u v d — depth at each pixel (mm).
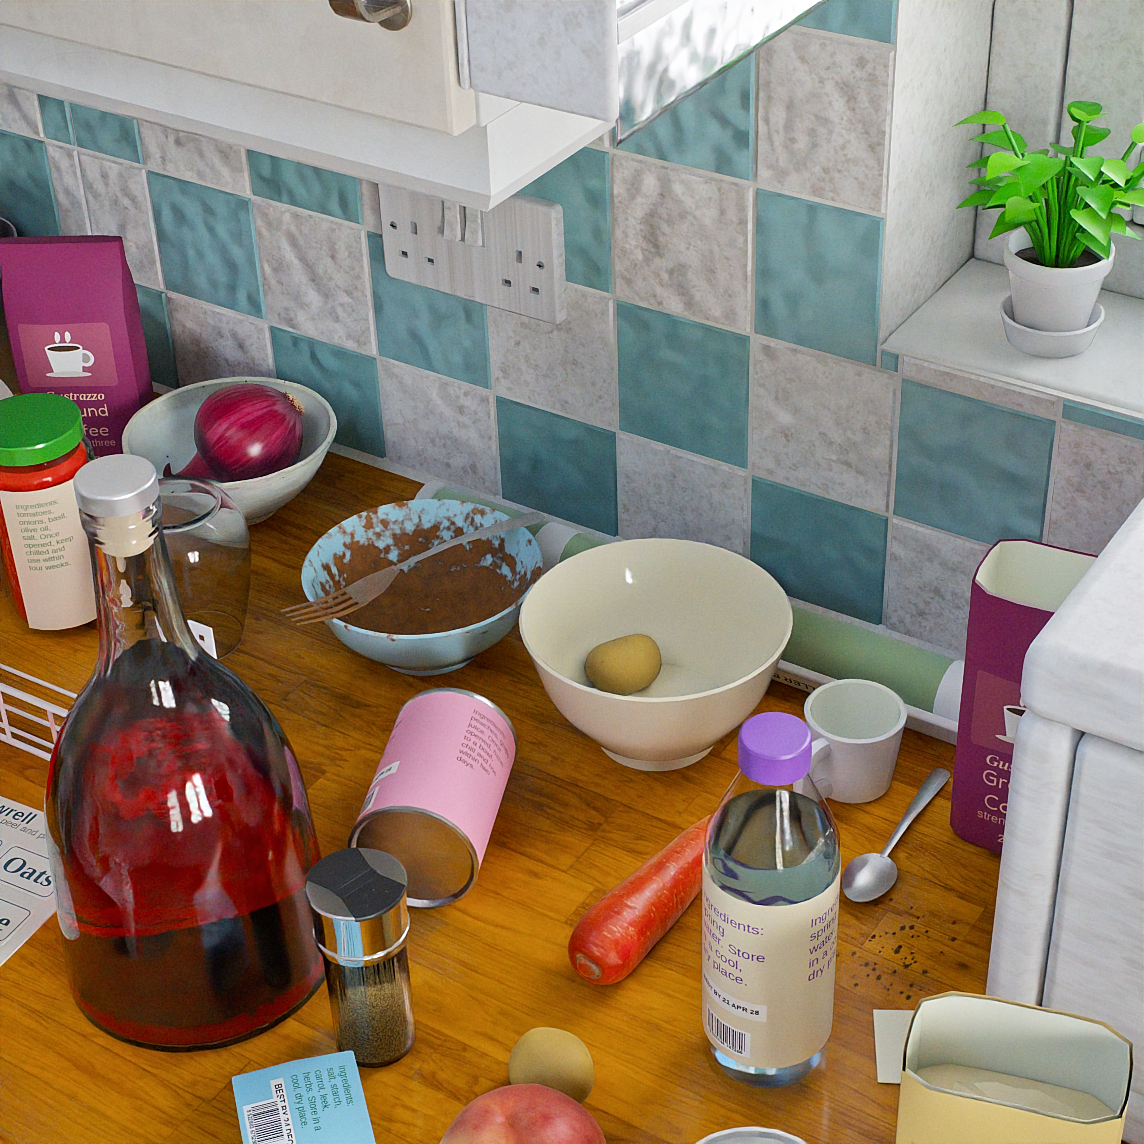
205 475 1517
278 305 1566
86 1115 1090
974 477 1296
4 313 1654
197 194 1554
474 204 1025
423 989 1155
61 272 1515
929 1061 958
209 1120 1085
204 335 1631
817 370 1321
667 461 1430
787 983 1034
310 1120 1038
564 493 1501
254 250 1551
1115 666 907
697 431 1402
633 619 1352
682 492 1437
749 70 1237
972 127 1311
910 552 1354
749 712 1260
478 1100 1002
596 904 1151
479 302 1439
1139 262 1309
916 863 1223
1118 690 903
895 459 1325
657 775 1293
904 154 1233
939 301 1327
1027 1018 934
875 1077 1094
